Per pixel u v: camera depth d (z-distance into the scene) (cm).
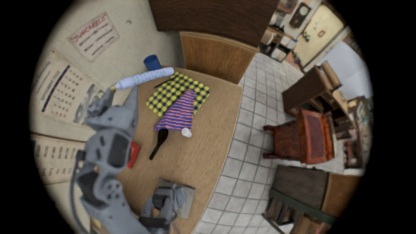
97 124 6.1
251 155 112.9
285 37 128.8
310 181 43.1
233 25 26.0
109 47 19.7
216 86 42.3
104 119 6.5
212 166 30.0
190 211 23.1
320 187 29.0
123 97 37.6
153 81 43.3
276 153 99.0
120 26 18.4
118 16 14.8
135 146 29.9
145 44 35.7
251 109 138.7
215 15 24.3
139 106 37.9
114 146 6.0
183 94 37.2
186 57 51.8
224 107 38.4
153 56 38.2
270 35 24.7
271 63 194.0
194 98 39.5
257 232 61.7
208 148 32.3
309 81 82.1
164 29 35.6
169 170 29.0
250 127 127.8
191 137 33.7
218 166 30.0
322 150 38.3
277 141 103.3
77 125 16.1
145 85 42.4
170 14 26.9
